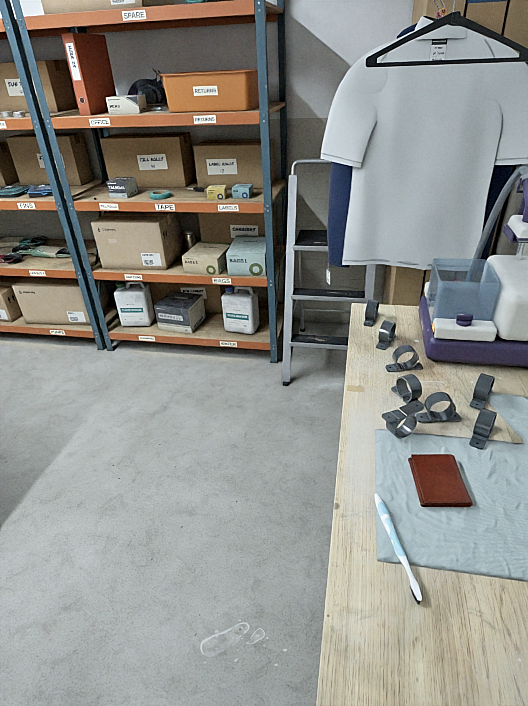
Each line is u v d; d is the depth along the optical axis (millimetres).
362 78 1389
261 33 1764
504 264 1126
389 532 721
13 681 1304
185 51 2292
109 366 2651
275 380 2472
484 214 1547
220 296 2803
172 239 2539
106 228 2401
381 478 828
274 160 2498
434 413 961
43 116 2096
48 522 1759
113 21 1834
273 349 2565
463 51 1306
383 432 929
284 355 2401
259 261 2327
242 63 2274
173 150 2365
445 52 1314
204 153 2323
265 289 2941
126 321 2741
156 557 1617
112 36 2316
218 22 2186
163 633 1400
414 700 545
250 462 1979
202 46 2266
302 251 2754
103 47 2165
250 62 2265
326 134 1517
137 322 2742
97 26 2290
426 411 981
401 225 1609
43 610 1473
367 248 1672
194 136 2508
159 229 2358
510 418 949
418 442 901
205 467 1965
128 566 1592
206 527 1713
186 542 1663
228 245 2510
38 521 1765
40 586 1542
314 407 2270
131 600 1490
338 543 725
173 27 2232
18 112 2176
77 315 2774
